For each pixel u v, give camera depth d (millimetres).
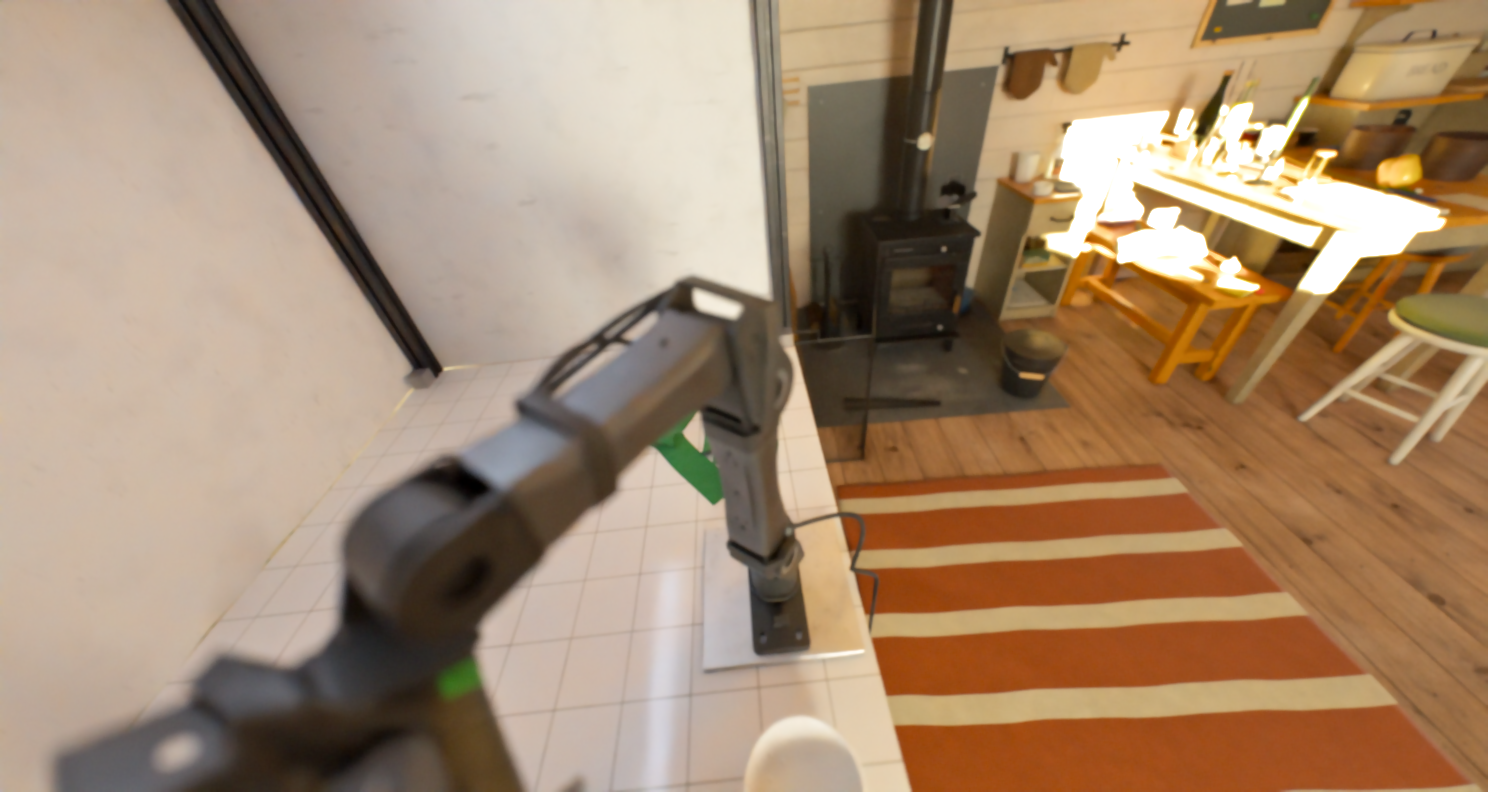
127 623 599
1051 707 1133
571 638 626
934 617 1326
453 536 194
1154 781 1011
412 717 166
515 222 1001
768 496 471
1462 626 1193
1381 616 1228
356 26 782
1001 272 2462
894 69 2114
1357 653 1168
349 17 775
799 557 584
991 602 1344
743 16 809
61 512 554
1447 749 1012
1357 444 1673
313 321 906
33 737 517
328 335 936
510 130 895
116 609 591
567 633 632
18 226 546
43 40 583
